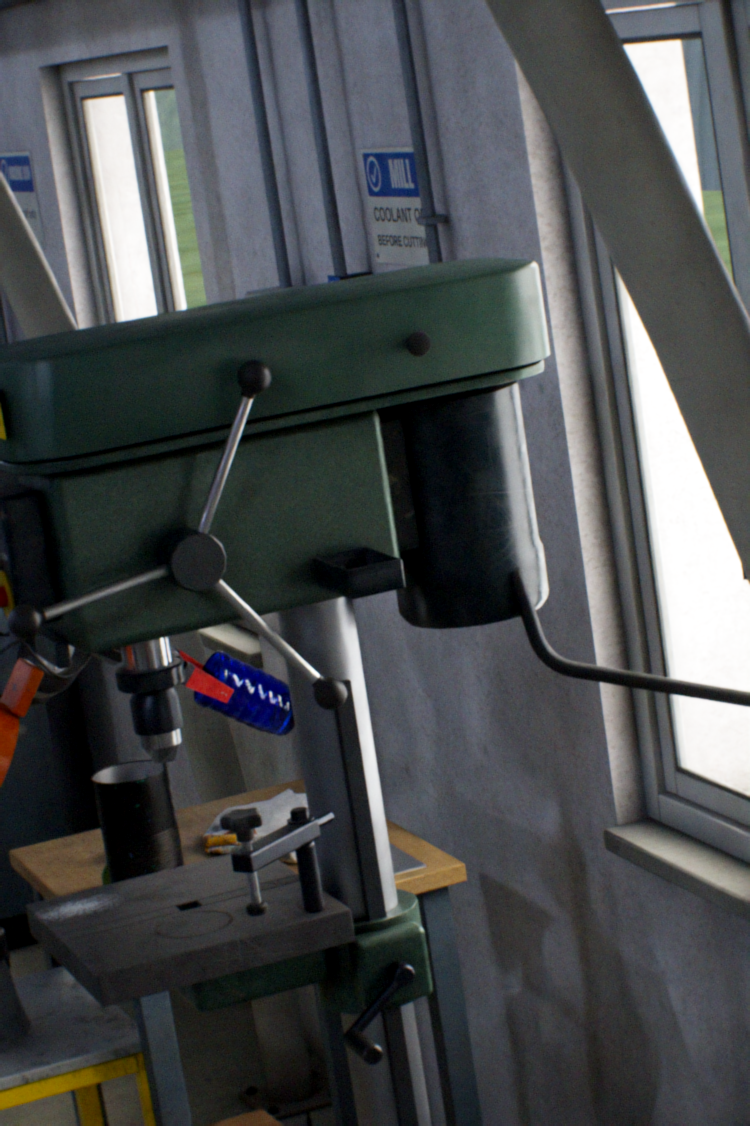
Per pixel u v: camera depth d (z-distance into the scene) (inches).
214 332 107.47
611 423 140.13
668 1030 144.41
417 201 152.71
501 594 114.67
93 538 108.11
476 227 146.17
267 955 110.24
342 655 114.24
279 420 109.27
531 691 152.49
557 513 144.17
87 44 207.85
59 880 149.92
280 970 115.06
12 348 110.33
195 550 107.66
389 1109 118.00
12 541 108.32
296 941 110.63
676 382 93.81
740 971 134.75
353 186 161.76
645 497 139.47
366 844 115.22
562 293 139.88
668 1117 146.72
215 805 160.26
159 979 108.66
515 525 114.83
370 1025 117.24
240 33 174.73
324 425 111.13
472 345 111.58
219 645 203.97
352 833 115.50
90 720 251.74
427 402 113.14
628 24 129.73
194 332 107.20
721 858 137.02
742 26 119.65
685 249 91.62
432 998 144.60
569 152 91.28
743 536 95.32
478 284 111.32
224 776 191.01
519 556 115.01
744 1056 136.25
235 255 184.87
